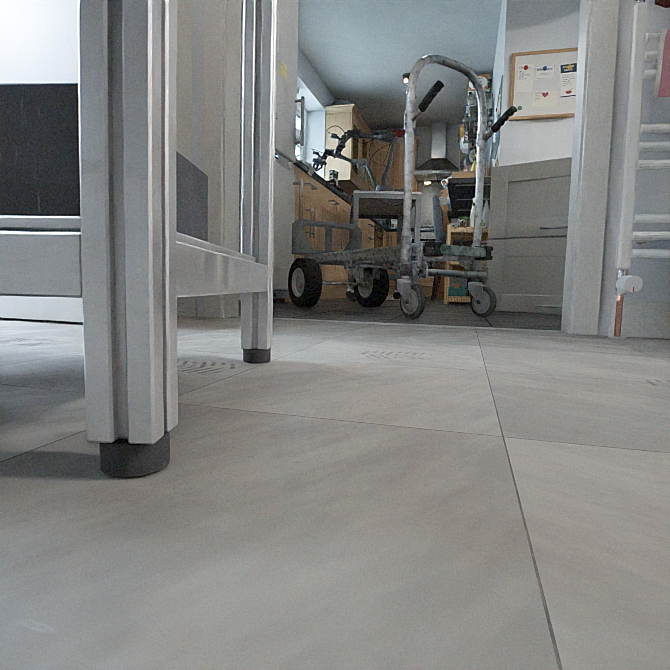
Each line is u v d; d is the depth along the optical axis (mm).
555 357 808
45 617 155
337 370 634
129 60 244
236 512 233
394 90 5514
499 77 3647
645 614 163
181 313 1570
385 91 5550
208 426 372
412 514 235
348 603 167
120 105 253
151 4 242
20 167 330
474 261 1935
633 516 236
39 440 328
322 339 995
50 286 259
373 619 159
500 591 176
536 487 270
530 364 724
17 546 196
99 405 262
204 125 1488
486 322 1633
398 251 1877
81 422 373
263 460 303
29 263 258
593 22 1171
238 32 1529
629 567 192
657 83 1069
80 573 180
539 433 374
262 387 518
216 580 178
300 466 295
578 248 1229
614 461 314
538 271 2373
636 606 167
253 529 217
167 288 280
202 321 1384
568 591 176
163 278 279
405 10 3888
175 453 311
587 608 166
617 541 212
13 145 329
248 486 263
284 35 2573
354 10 3909
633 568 191
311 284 2310
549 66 3058
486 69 4906
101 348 259
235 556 195
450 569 189
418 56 4674
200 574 182
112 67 251
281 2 2509
